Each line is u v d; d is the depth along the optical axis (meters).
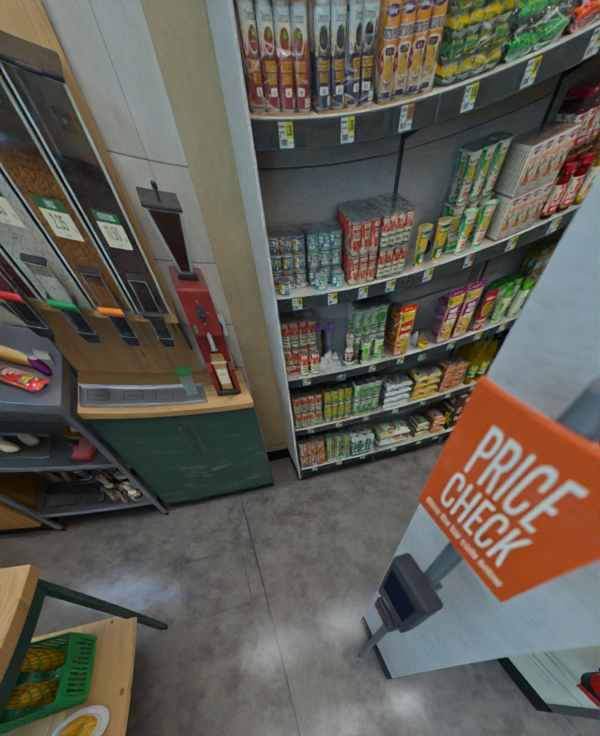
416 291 2.087
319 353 2.022
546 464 0.250
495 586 0.343
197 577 1.996
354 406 2.237
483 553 0.345
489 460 0.300
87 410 1.659
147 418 1.741
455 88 1.463
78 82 1.387
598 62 1.852
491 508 0.313
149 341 1.824
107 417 1.679
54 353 1.796
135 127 1.447
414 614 0.519
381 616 0.714
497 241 1.856
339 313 1.985
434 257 1.779
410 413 2.876
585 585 0.381
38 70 1.204
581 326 0.331
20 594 0.990
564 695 1.348
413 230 1.875
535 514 0.270
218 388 1.798
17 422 2.001
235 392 1.844
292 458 2.600
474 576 0.566
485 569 0.350
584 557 0.245
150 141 1.469
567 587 0.401
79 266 1.431
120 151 1.467
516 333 0.386
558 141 1.714
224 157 1.531
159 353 1.872
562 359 0.347
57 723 1.228
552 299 0.351
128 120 1.437
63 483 2.219
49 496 2.149
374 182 1.696
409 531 0.771
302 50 1.283
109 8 1.340
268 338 1.971
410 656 1.095
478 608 0.587
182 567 2.044
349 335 1.896
